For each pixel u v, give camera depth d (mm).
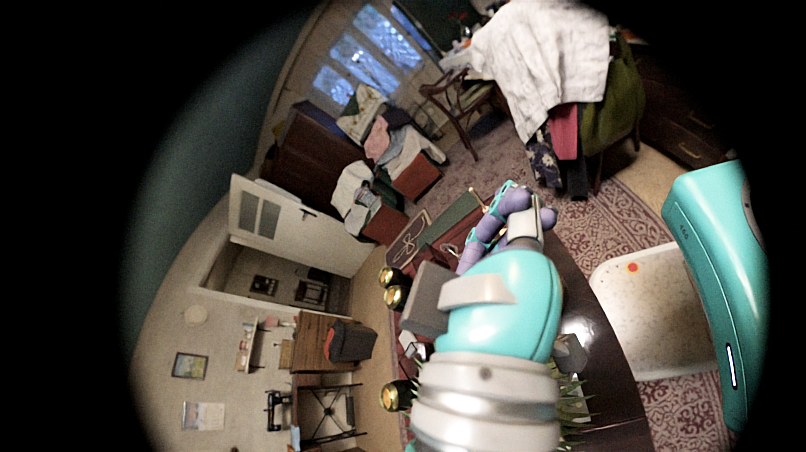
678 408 340
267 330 1556
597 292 489
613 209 647
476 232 108
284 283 3569
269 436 1143
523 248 61
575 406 229
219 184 1217
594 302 249
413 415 53
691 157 303
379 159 1744
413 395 419
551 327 52
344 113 1449
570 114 377
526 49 252
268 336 1549
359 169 1771
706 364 226
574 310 270
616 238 629
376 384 1674
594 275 507
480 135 1495
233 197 1180
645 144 523
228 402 994
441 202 1631
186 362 805
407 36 1100
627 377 191
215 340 1092
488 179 1271
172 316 794
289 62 926
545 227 80
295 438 1079
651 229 520
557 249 310
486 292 56
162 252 672
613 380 204
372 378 1751
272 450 1097
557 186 712
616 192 640
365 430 1652
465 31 877
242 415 1044
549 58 234
